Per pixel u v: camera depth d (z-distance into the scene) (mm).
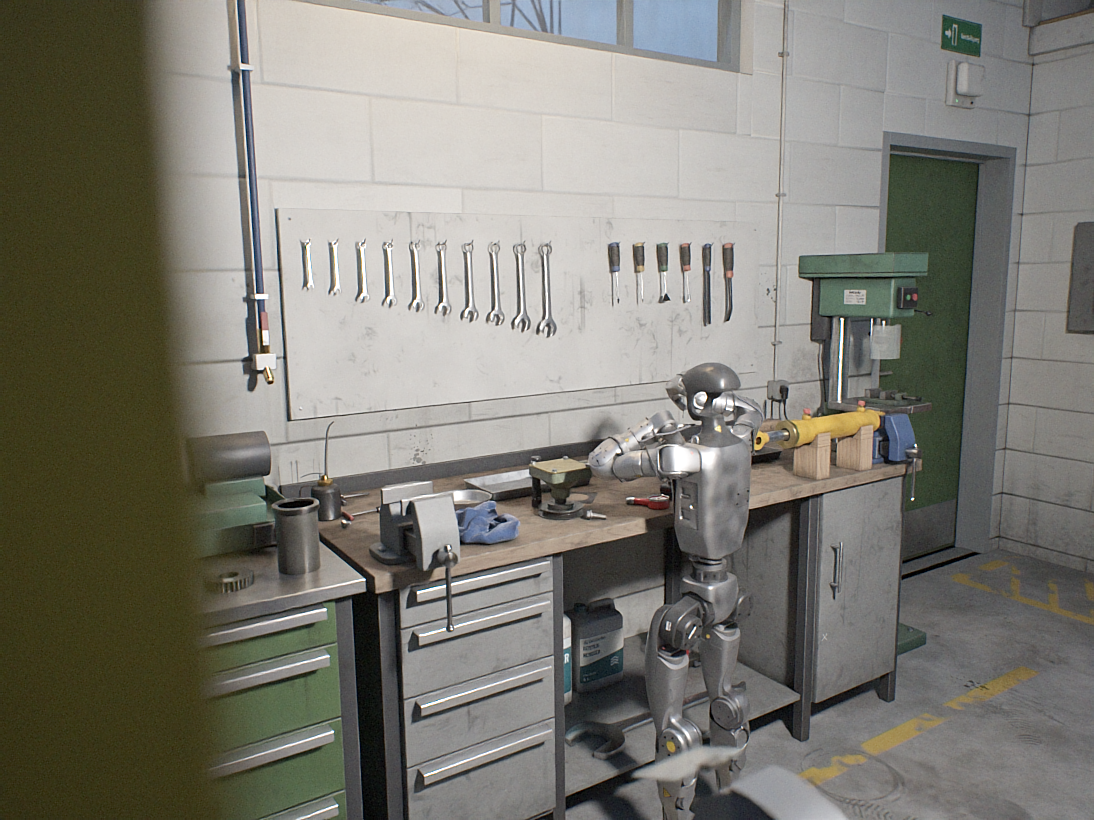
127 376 78
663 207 3086
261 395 2382
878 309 3246
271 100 2300
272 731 1765
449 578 1782
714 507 2042
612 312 2993
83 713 80
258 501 2092
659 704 2144
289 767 1795
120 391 78
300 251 2372
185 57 79
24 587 76
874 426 2748
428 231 2574
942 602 3922
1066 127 4162
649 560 3262
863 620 2845
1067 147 4167
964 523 4656
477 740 2049
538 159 2776
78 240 75
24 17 71
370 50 2430
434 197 2593
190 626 84
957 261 4393
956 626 3657
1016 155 4287
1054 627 3633
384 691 1916
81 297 76
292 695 1779
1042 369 4370
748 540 2949
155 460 81
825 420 2630
